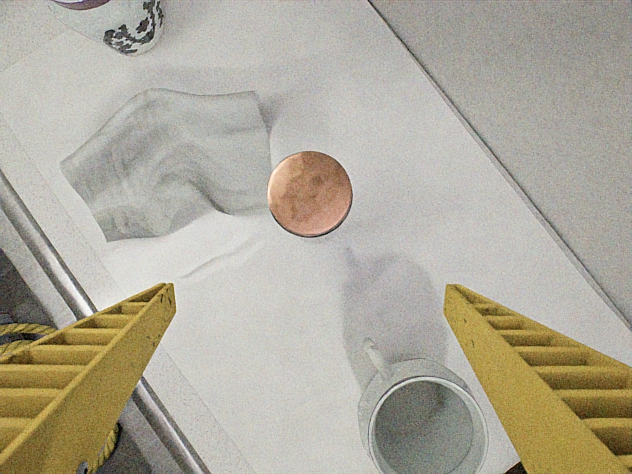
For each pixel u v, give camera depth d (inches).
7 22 15.08
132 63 14.80
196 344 14.01
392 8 13.94
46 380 3.31
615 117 9.02
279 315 14.01
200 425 13.84
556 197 12.86
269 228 14.23
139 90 14.72
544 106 10.71
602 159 10.16
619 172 9.95
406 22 13.76
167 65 14.74
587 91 9.22
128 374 3.95
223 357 13.95
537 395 3.14
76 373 3.29
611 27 7.78
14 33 15.04
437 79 14.42
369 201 14.22
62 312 14.14
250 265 14.16
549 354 3.66
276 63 14.67
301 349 13.88
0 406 2.99
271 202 9.84
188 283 14.17
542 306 13.80
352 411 13.71
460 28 11.58
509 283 13.89
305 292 14.03
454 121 14.36
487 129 13.74
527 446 3.28
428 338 13.80
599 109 9.26
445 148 14.30
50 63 14.88
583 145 10.41
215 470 13.72
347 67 14.60
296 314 13.99
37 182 14.60
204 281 14.16
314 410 13.73
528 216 14.05
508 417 3.60
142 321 4.28
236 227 14.27
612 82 8.52
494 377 3.88
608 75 8.50
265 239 14.21
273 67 14.67
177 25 14.87
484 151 14.29
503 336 3.97
